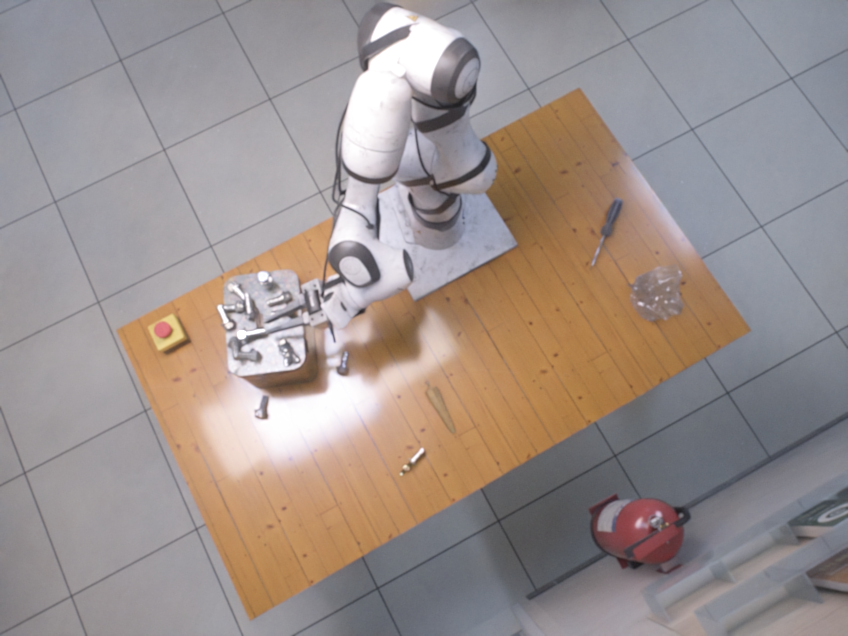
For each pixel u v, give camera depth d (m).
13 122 2.808
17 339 2.584
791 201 2.631
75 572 2.375
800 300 2.536
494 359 1.753
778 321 2.519
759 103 2.735
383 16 1.171
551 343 1.759
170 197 2.708
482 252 1.805
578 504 2.383
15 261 2.660
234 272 1.829
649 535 1.523
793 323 2.516
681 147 2.698
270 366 1.583
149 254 2.652
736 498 2.039
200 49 2.867
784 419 2.433
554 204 1.851
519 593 2.318
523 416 1.716
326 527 1.664
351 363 1.761
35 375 2.548
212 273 2.626
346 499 1.679
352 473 1.694
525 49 2.824
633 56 2.802
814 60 2.775
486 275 1.808
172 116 2.795
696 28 2.826
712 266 2.577
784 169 2.664
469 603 2.315
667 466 2.405
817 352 2.488
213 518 1.677
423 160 1.455
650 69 2.786
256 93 2.809
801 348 2.493
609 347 1.752
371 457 1.702
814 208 2.622
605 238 1.823
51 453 2.477
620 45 2.816
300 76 2.823
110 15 2.920
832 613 0.921
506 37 2.840
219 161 2.740
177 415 1.741
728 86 2.757
